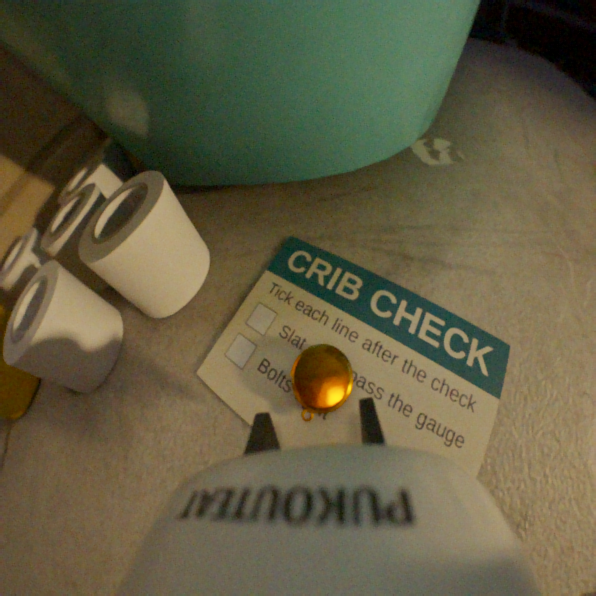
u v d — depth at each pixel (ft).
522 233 0.338
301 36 0.200
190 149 0.395
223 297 0.407
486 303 0.303
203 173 0.469
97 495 0.283
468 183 0.417
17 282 0.417
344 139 0.357
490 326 0.287
